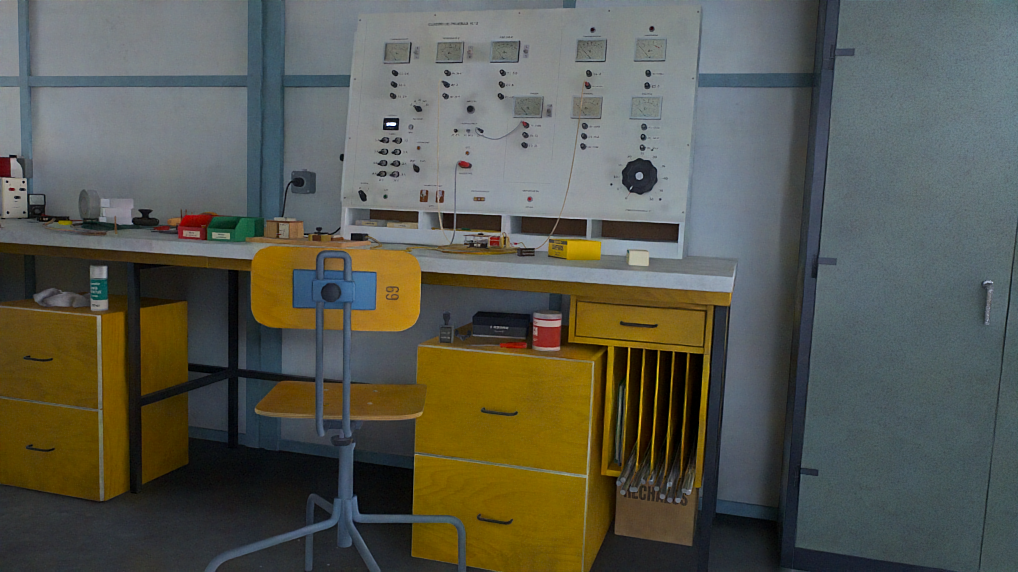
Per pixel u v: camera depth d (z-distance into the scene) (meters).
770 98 2.720
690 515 2.585
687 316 2.246
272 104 3.220
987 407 2.262
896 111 2.256
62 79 3.513
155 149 3.434
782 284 2.766
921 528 2.341
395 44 2.917
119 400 2.796
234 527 2.596
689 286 2.060
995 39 2.171
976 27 2.181
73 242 2.599
